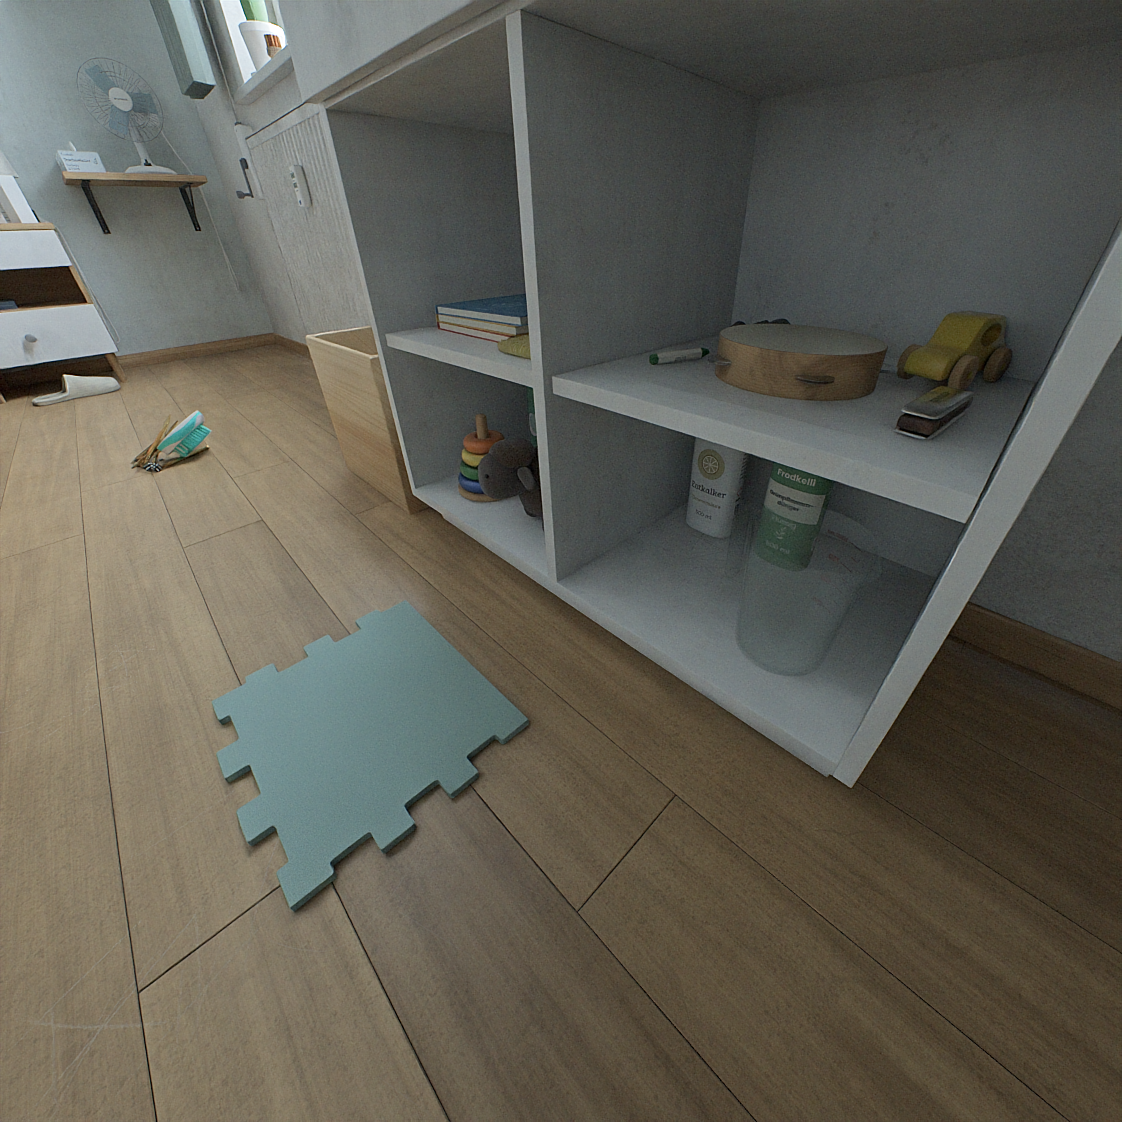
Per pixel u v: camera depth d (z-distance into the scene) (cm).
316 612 67.7
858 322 55.2
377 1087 28.9
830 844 41.3
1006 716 51.9
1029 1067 29.2
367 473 99.5
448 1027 31.4
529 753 49.3
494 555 79.5
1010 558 54.9
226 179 198.8
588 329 47.5
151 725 51.6
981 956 34.1
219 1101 28.2
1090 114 36.5
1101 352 18.9
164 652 61.0
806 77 44.5
